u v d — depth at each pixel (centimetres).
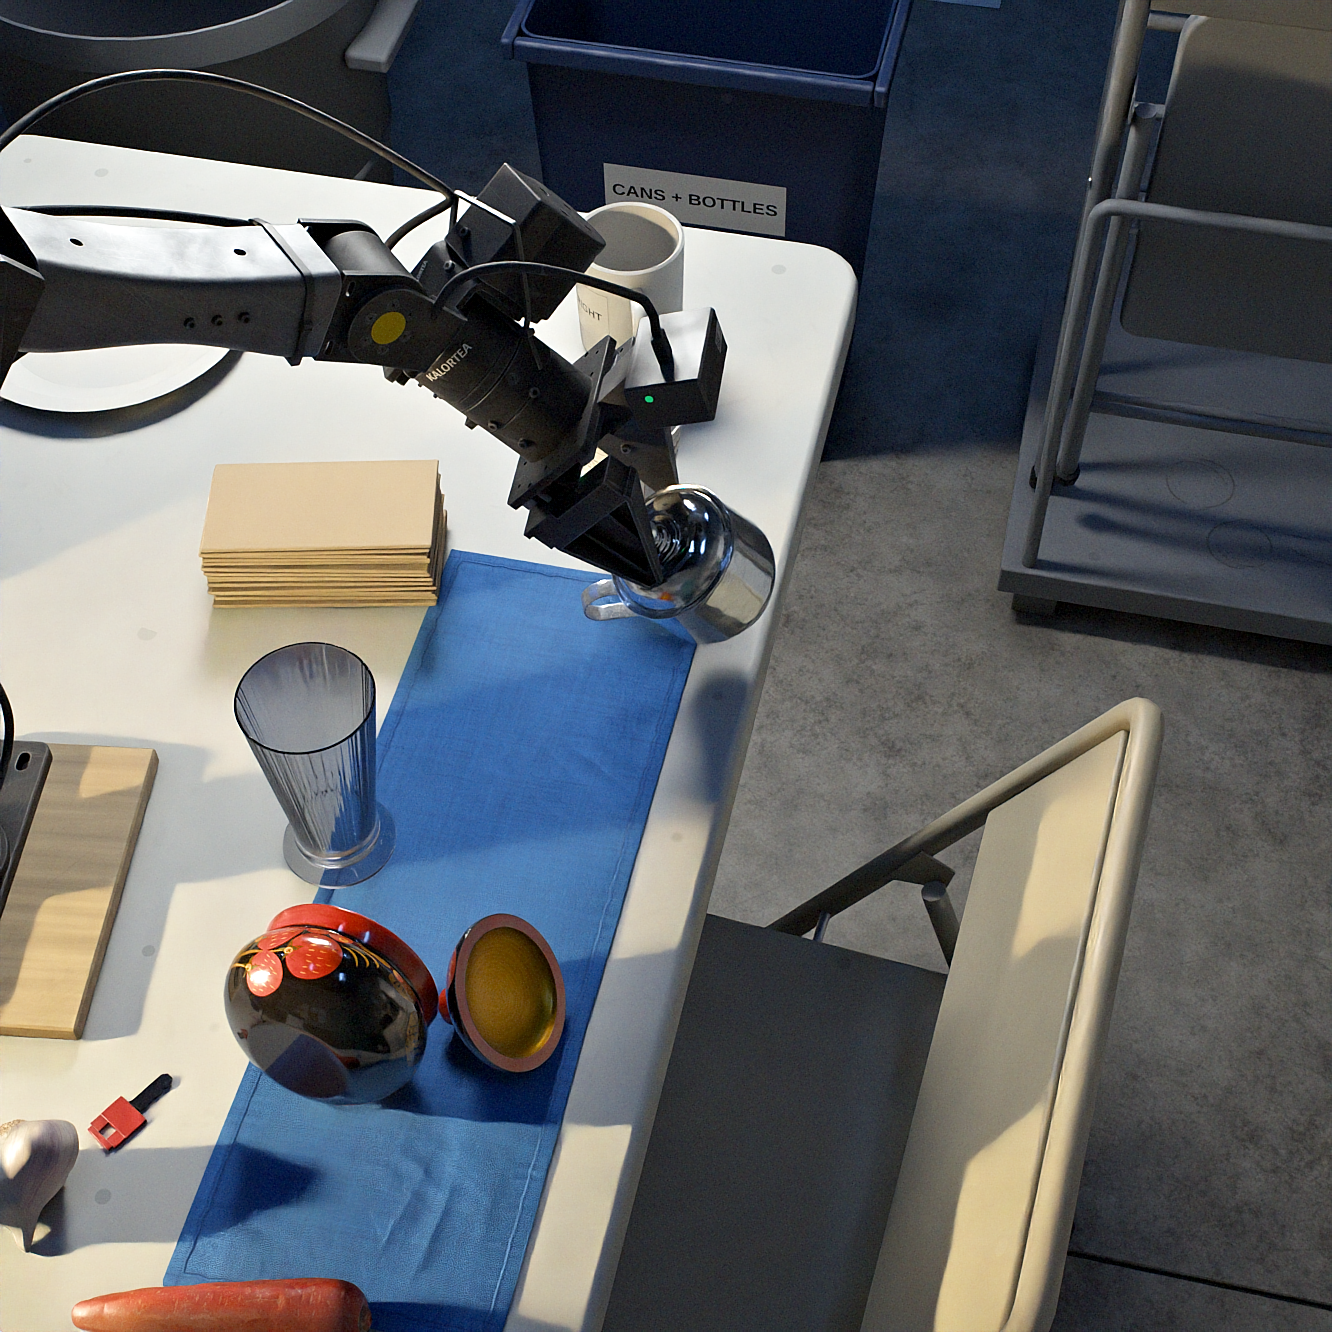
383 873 125.7
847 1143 146.7
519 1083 116.8
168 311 100.8
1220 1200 190.0
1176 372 245.9
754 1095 149.1
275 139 216.7
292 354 107.4
